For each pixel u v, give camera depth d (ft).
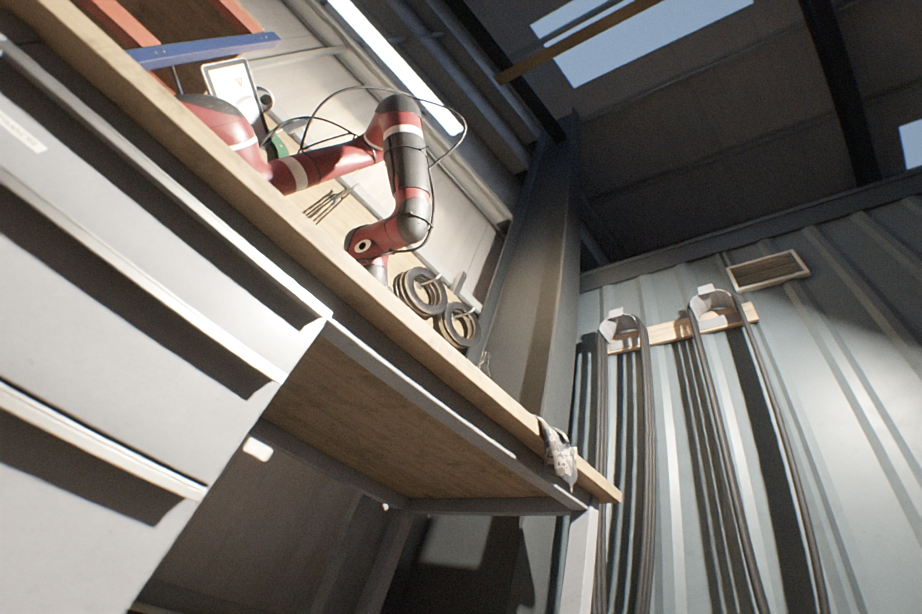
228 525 3.728
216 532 3.615
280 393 2.911
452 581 3.910
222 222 1.477
